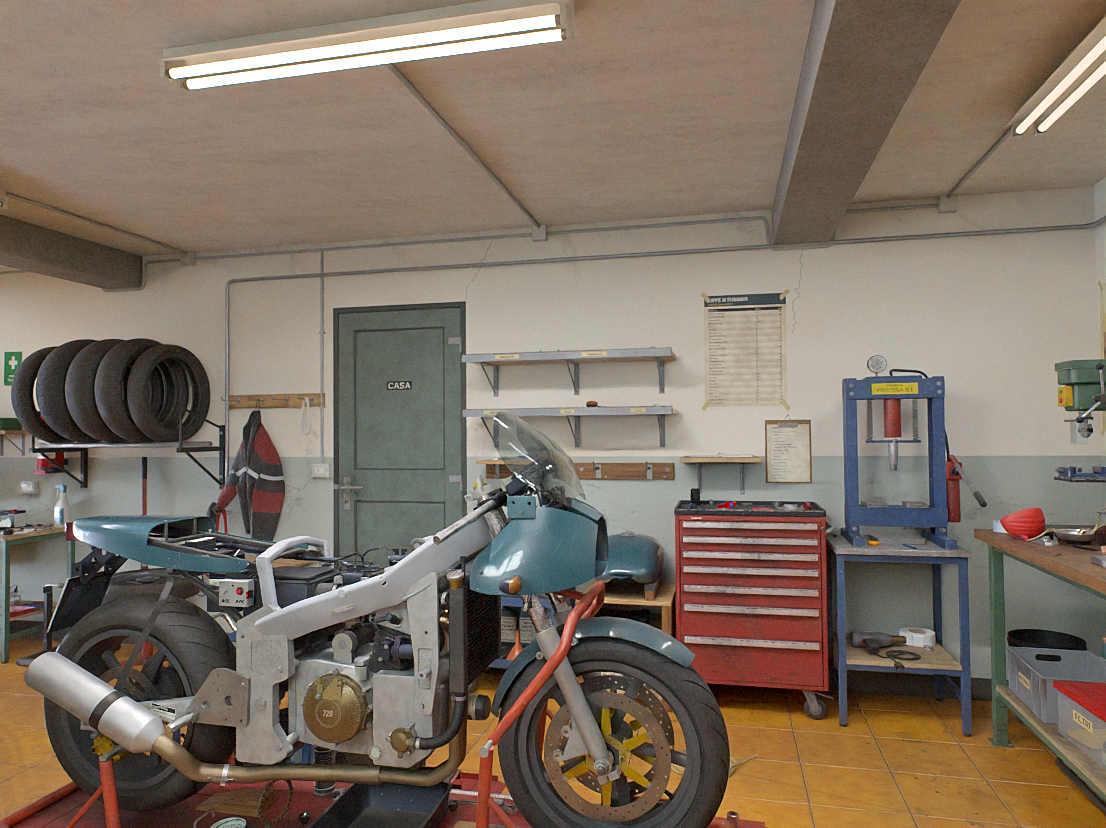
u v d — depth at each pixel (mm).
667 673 1823
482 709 2018
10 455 5017
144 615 2142
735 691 3798
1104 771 2339
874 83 2070
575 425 4126
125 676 2016
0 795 2768
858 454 3792
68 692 1960
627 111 2700
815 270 3860
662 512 4012
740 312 3939
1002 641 3133
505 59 2315
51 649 4536
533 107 2659
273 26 2116
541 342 4187
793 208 3231
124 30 2129
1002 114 2756
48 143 2944
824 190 2992
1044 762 2960
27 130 2818
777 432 3878
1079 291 3581
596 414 3754
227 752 2159
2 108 2627
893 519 3466
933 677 3689
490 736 1716
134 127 2799
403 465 4377
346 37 2090
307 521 4497
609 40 2209
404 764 1878
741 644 3425
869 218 3805
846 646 3541
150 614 2144
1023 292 3636
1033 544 2769
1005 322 3651
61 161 3138
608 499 4080
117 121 2745
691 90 2538
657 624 3746
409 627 1924
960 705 3577
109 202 3695
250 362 4611
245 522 4476
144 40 2184
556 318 4171
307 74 2400
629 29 2149
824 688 3366
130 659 2023
